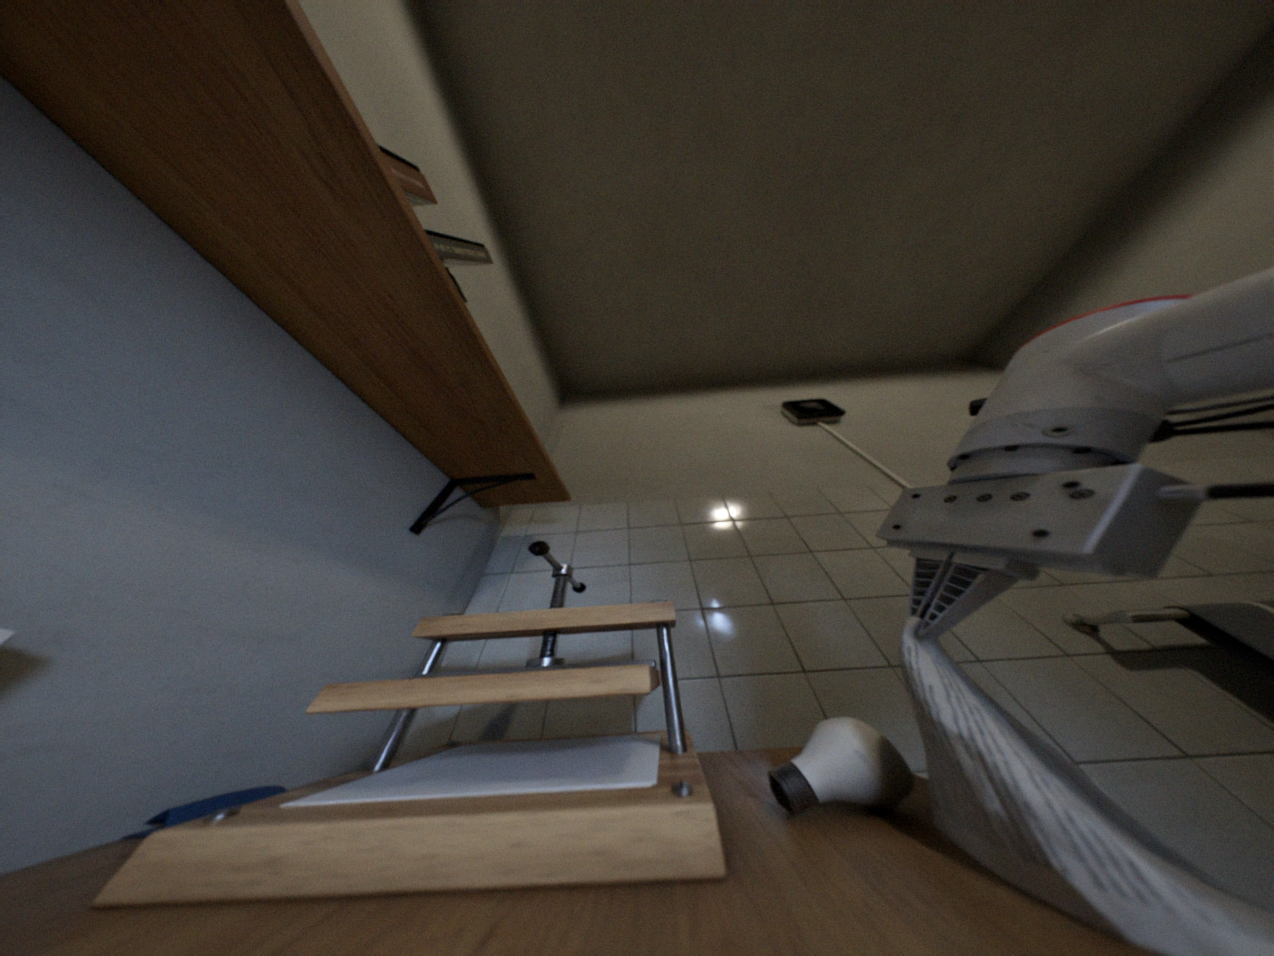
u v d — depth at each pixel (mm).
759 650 495
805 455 985
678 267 1226
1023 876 110
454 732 433
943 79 863
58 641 194
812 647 493
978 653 468
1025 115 929
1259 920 90
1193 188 964
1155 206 1035
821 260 1231
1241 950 80
